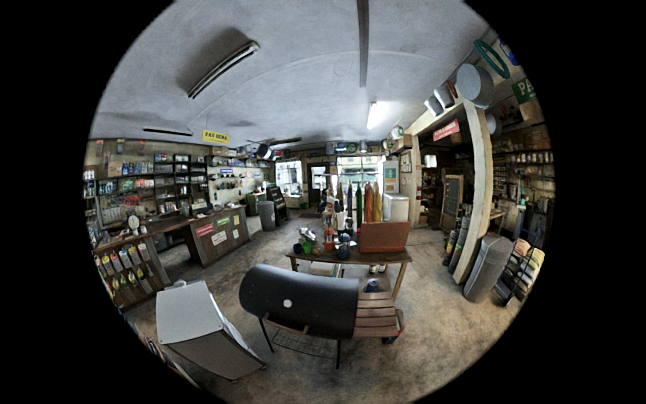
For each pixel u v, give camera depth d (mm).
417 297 988
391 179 4224
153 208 1537
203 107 1399
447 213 2325
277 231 3617
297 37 673
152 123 952
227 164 4158
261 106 1924
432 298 860
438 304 725
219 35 386
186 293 364
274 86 1434
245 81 1182
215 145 3565
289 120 2719
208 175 3448
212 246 1862
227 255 2153
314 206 6453
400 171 4055
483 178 730
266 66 1013
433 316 606
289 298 501
